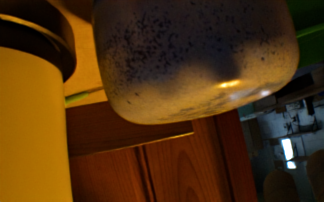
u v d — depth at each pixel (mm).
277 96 2763
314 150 2814
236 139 450
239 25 85
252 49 86
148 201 415
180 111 110
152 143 436
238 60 86
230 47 85
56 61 152
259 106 3118
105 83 118
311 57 1133
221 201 434
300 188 3146
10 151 102
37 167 115
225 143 444
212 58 86
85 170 406
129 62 98
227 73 88
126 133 411
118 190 408
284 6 100
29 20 112
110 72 109
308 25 653
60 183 130
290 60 98
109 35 105
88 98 377
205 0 86
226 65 87
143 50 93
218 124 450
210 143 454
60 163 135
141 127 417
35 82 124
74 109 404
